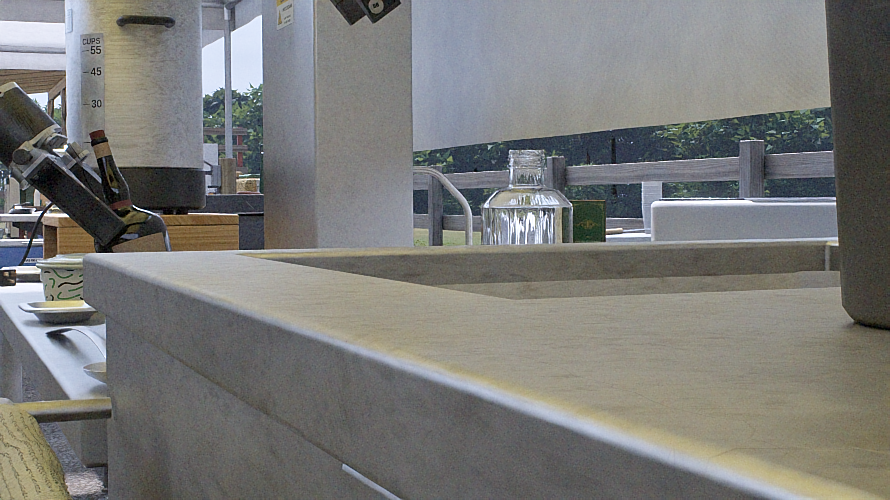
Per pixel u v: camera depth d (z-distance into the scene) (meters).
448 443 0.238
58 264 1.524
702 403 0.196
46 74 16.307
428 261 0.824
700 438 0.167
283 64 1.950
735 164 7.220
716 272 0.905
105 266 0.695
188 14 2.224
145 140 2.172
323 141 1.809
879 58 0.295
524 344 0.277
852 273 0.310
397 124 1.849
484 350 0.267
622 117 1.578
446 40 2.114
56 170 1.063
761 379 0.221
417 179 11.891
